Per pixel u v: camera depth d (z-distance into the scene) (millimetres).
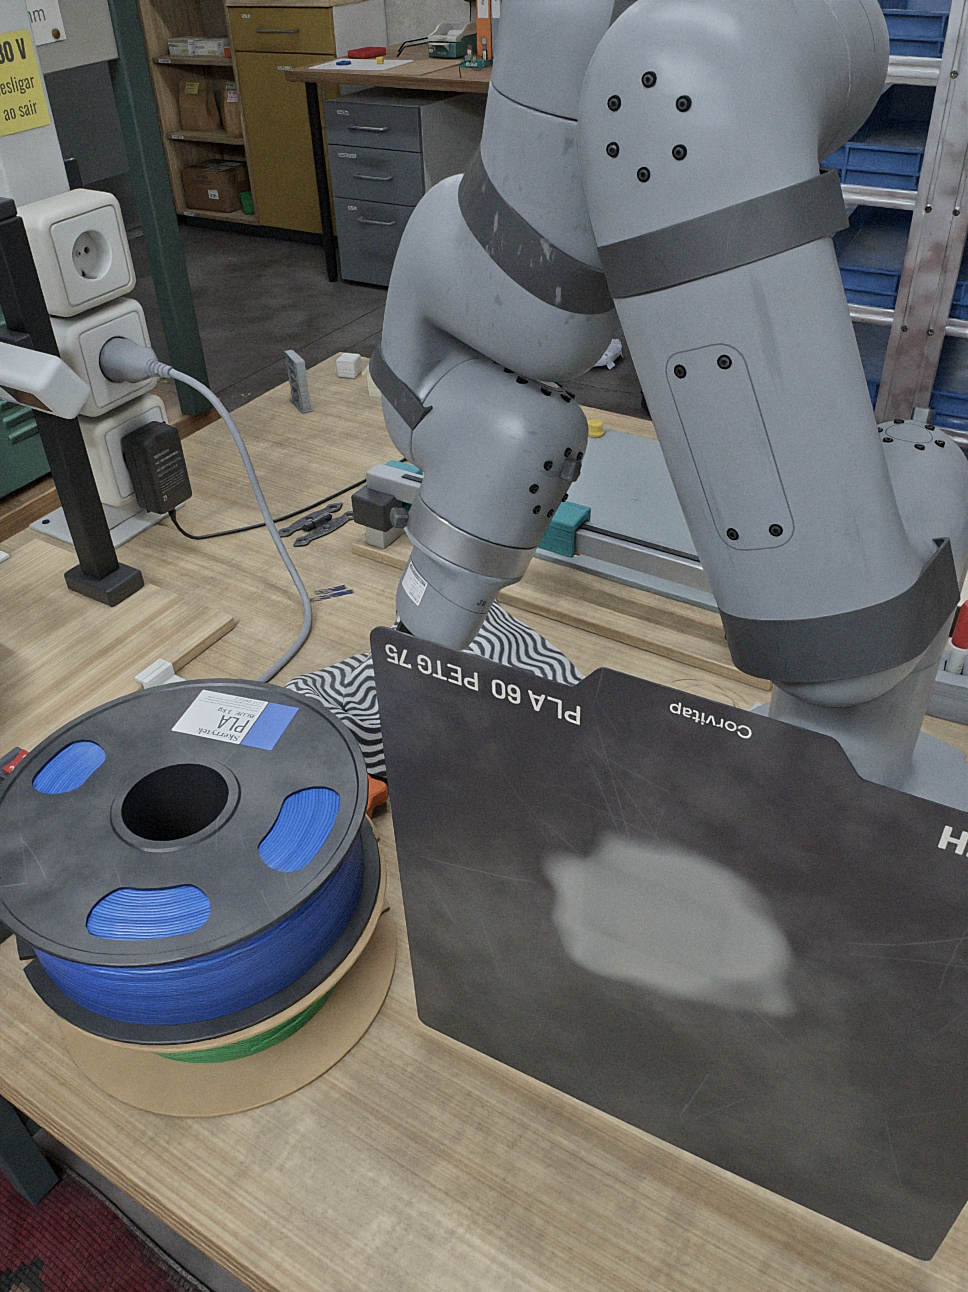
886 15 1426
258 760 553
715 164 314
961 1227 470
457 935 493
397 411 583
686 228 326
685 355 350
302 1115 529
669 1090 477
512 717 387
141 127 1119
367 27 3817
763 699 775
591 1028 480
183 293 1245
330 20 3649
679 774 360
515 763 400
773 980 396
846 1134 428
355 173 3551
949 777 575
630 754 366
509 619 857
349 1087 541
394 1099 534
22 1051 562
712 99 308
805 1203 474
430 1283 462
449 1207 489
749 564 382
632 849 393
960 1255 460
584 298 480
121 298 889
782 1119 445
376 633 399
